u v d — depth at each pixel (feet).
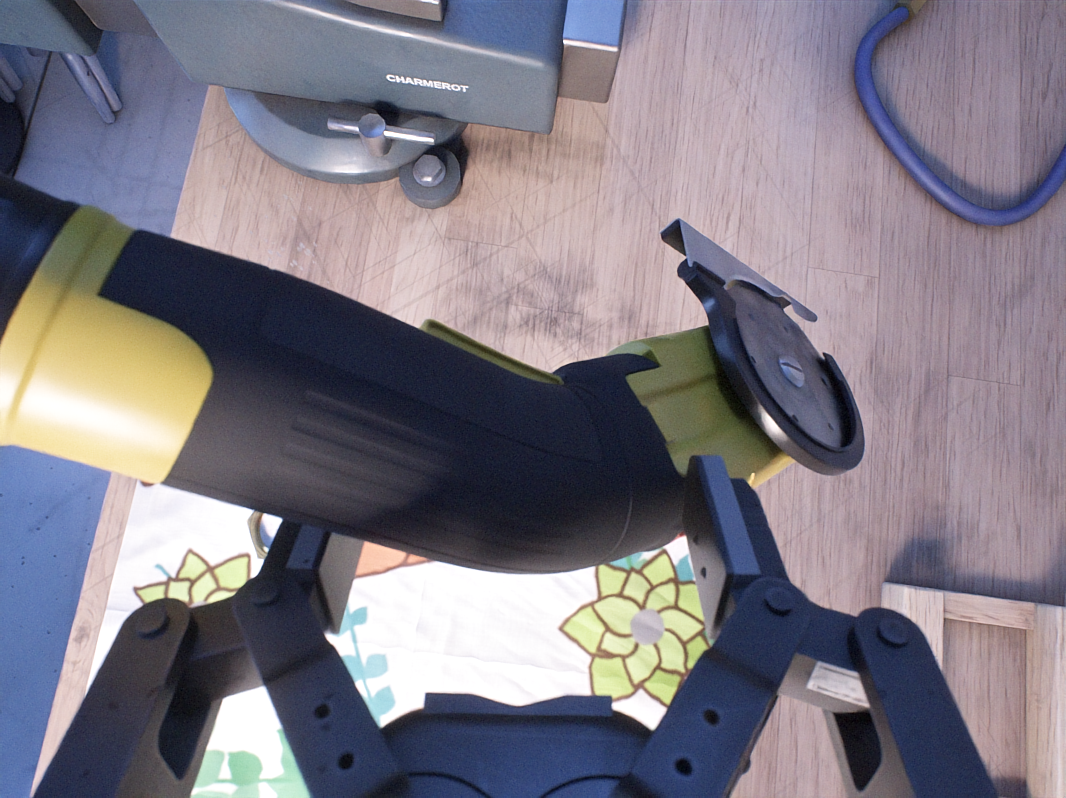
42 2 1.130
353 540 0.503
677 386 0.612
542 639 1.201
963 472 1.291
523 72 1.114
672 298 1.331
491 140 1.377
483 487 0.419
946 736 0.336
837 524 1.263
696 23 1.446
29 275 0.301
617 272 1.336
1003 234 1.385
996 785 1.190
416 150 1.315
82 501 4.061
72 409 0.318
